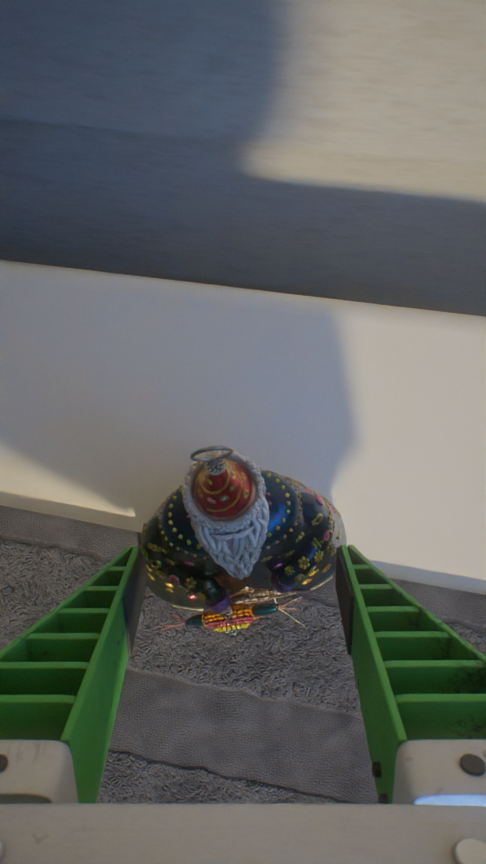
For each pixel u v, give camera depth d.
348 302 0.267
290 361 0.256
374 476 0.243
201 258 0.476
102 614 0.172
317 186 0.394
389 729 0.133
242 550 0.154
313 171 0.384
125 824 0.103
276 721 0.219
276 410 0.251
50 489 0.248
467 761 0.120
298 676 0.222
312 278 0.477
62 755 0.125
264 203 0.415
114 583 0.196
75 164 0.410
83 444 0.252
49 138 0.394
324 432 0.248
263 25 0.288
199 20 0.291
